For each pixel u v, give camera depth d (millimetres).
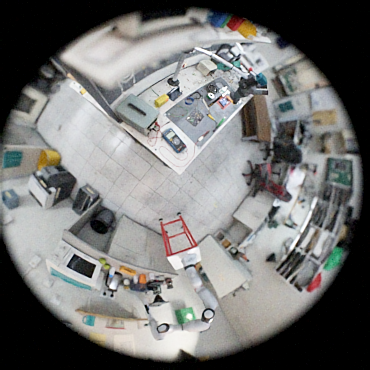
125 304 470
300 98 808
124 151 1210
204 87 551
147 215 1551
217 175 1710
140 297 655
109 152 1150
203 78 522
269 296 541
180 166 686
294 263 549
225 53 352
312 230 572
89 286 335
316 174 934
